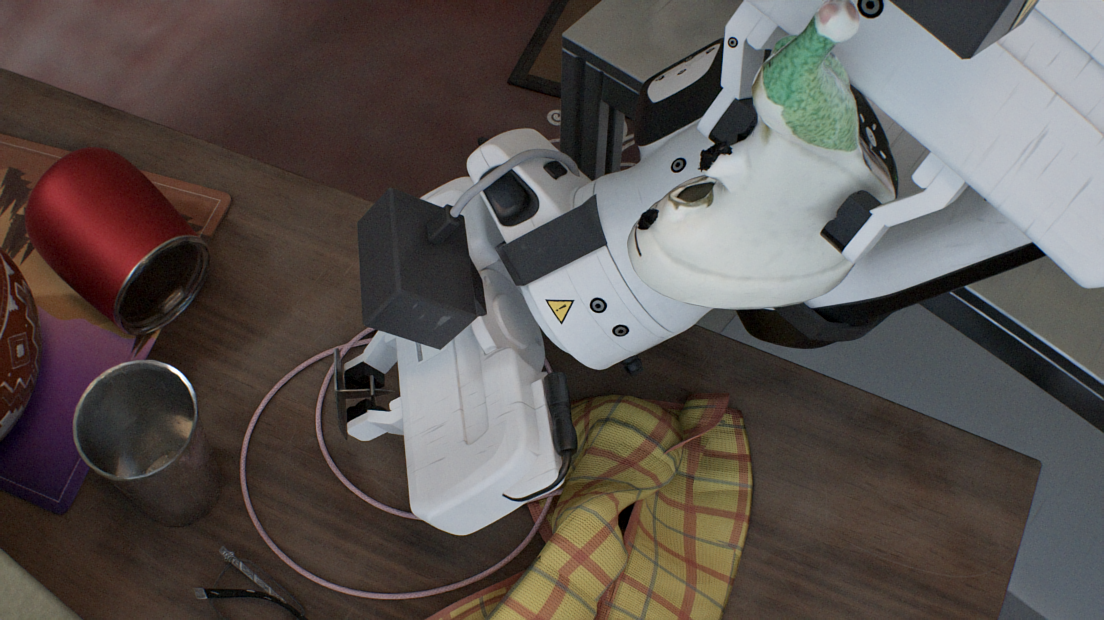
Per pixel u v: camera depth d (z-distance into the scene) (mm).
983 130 325
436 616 657
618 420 697
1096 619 1161
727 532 706
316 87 1863
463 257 585
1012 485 717
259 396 755
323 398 754
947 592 684
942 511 710
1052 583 1184
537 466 575
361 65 1884
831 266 406
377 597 687
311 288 795
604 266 559
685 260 392
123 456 697
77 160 737
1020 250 544
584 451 699
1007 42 317
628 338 579
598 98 942
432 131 1813
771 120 327
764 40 361
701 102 579
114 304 718
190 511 693
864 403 748
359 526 711
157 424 708
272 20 1942
